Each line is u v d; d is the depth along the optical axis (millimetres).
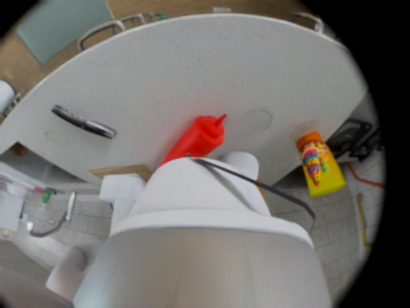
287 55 88
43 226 702
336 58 56
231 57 109
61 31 433
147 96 163
